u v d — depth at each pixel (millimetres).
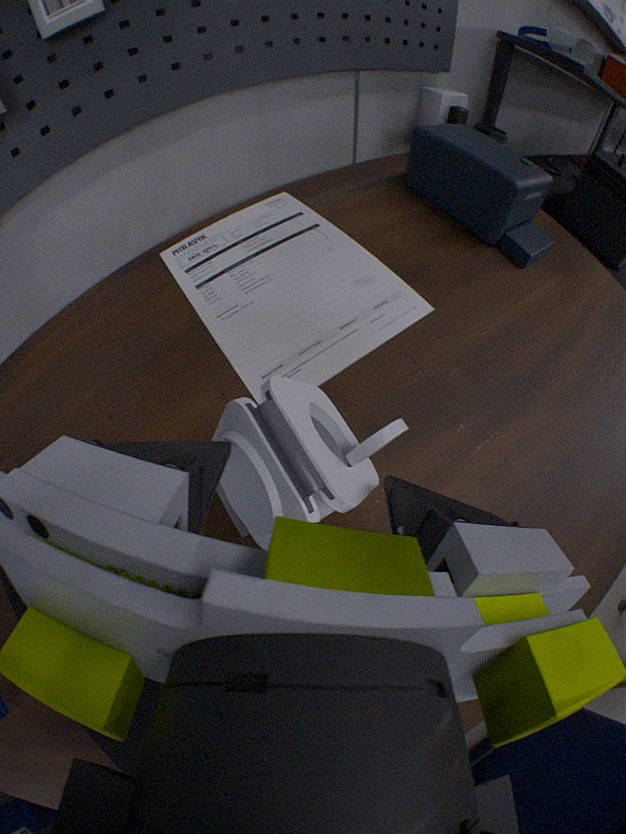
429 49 234
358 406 272
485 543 72
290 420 127
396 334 296
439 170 315
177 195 339
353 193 390
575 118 460
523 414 257
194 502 91
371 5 154
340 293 317
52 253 289
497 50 241
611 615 760
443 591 55
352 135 379
